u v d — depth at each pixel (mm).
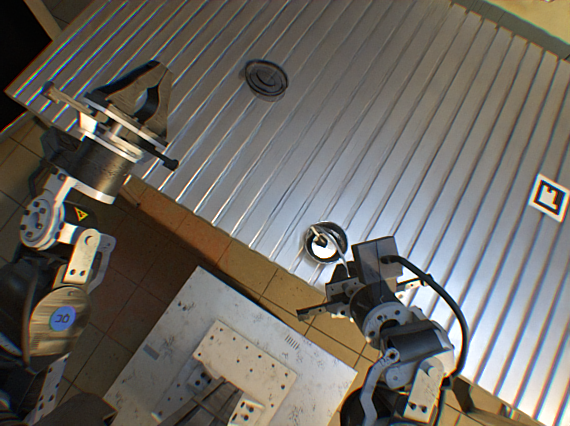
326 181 688
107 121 359
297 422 804
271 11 812
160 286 1355
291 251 647
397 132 737
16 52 1459
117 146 371
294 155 703
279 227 660
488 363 593
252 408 790
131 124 366
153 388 820
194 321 867
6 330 346
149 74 372
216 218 667
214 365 829
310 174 692
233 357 835
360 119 744
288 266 639
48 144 402
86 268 365
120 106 359
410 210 674
